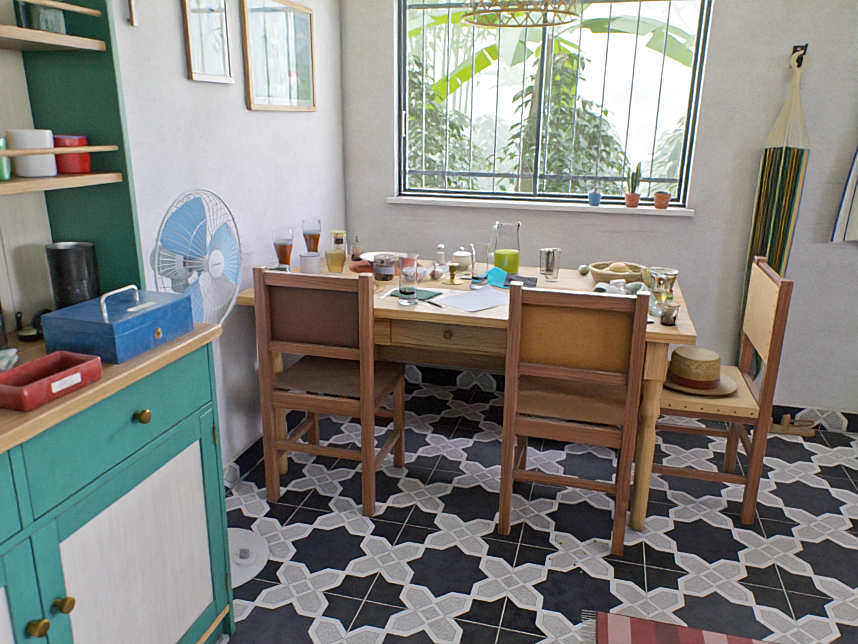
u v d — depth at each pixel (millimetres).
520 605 2027
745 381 2598
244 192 2554
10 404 1171
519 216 3305
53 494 1224
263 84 2593
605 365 2139
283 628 1927
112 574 1409
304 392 3233
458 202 3324
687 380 2484
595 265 2804
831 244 2986
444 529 2392
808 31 2795
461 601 2040
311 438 2872
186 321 1587
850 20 2749
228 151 2427
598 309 2096
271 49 2630
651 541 2344
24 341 1522
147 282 2062
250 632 1912
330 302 2300
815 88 2842
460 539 2337
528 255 3346
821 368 3138
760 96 2901
